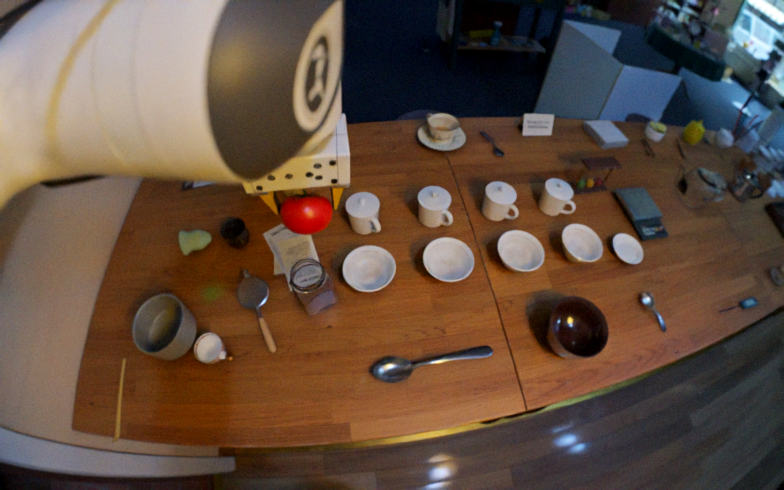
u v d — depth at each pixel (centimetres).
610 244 73.6
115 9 6.5
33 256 43.1
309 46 9.9
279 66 8.9
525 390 54.2
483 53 340.8
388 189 81.5
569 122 104.0
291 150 12.2
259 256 69.1
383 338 59.6
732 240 76.2
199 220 74.5
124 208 76.7
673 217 80.2
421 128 93.9
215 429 47.9
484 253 71.2
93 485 94.3
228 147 9.4
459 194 81.3
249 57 8.1
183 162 9.7
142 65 7.1
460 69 311.4
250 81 8.5
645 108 182.0
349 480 114.6
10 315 35.0
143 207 76.9
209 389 52.0
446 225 72.1
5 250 35.5
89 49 6.6
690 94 347.8
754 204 87.3
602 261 70.7
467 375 55.9
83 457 43.2
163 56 7.1
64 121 7.7
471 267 63.1
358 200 69.4
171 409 48.9
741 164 97.2
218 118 8.5
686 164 96.3
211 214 75.7
